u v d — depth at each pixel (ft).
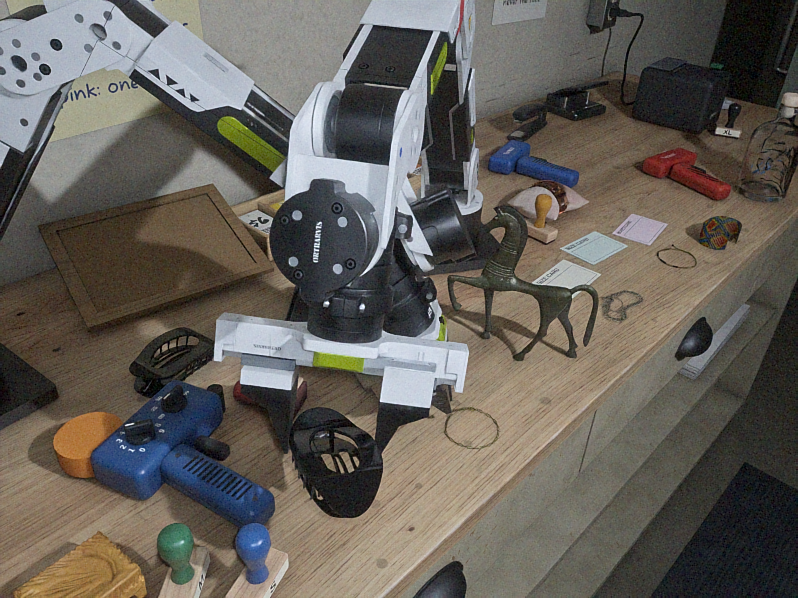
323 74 3.685
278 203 3.411
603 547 5.001
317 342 1.565
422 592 2.054
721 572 5.207
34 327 2.629
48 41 1.536
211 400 2.144
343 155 1.506
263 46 3.334
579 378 2.502
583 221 3.584
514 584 3.574
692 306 2.940
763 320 5.746
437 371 1.650
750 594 5.059
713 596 5.033
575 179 3.893
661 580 5.155
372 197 1.418
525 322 2.789
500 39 4.718
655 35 6.482
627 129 4.837
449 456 2.154
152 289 2.764
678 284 3.088
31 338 2.571
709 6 7.147
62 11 1.503
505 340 2.680
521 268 3.151
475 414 2.320
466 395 2.400
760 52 9.010
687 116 4.755
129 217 3.014
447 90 2.340
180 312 2.751
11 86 1.588
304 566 1.805
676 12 6.616
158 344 2.422
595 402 2.429
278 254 1.351
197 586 1.680
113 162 3.010
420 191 3.155
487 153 4.342
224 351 1.662
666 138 4.712
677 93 4.735
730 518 5.642
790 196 3.966
